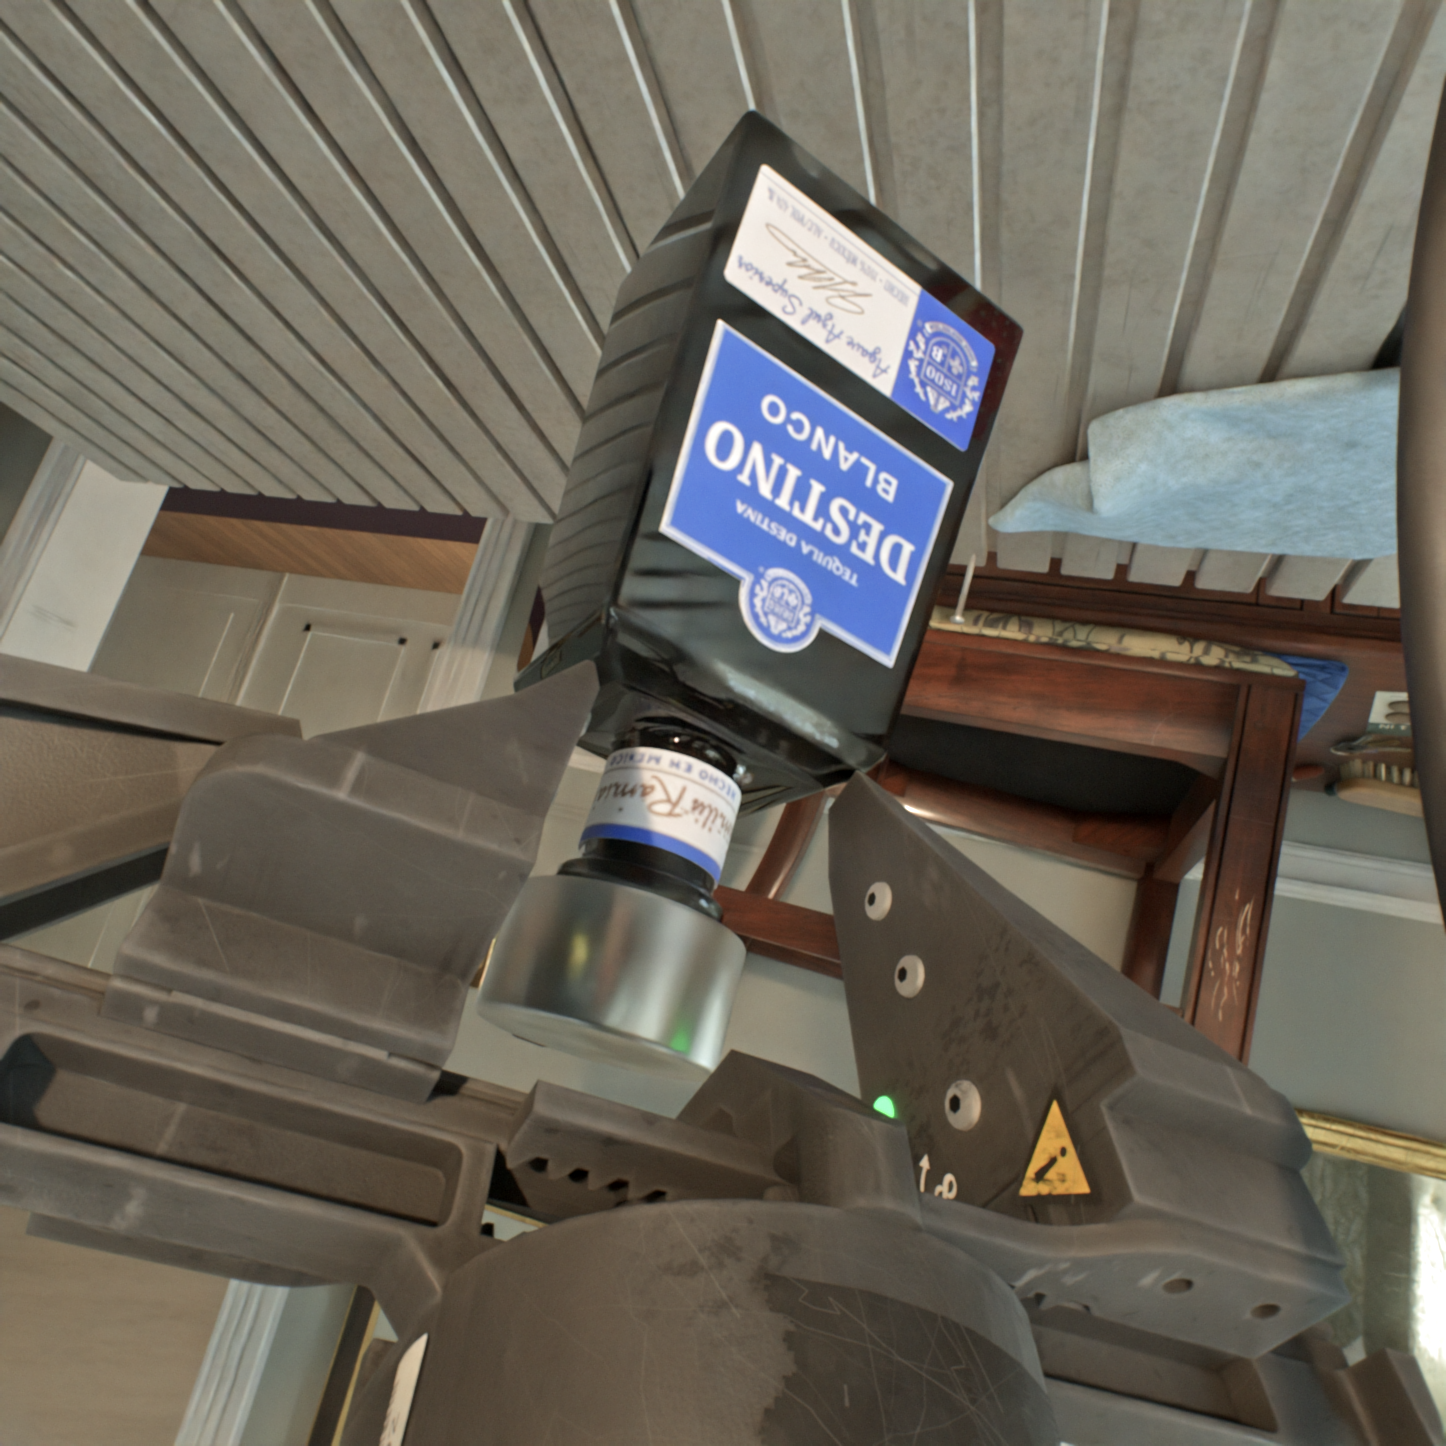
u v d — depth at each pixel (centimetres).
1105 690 77.9
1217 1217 10.4
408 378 63.0
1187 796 101.2
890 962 15.1
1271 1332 10.9
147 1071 8.7
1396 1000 113.0
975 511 62.0
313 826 8.6
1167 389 49.2
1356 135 34.7
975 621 84.0
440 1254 8.5
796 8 33.9
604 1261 7.5
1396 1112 109.5
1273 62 31.8
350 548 358.6
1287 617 89.4
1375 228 36.6
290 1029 8.9
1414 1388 11.6
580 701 13.9
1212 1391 11.7
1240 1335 10.9
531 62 38.5
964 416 21.2
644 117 39.7
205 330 63.2
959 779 124.5
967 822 123.0
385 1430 8.1
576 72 38.4
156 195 51.7
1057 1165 11.1
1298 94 32.6
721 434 17.8
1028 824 121.9
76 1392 218.0
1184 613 90.7
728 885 137.1
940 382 21.1
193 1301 278.5
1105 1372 11.3
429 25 38.7
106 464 89.3
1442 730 7.4
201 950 8.7
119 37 42.2
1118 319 43.9
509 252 49.3
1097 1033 11.3
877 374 20.2
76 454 199.1
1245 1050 66.0
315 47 40.2
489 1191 9.9
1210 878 70.0
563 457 68.0
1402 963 114.0
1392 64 32.2
